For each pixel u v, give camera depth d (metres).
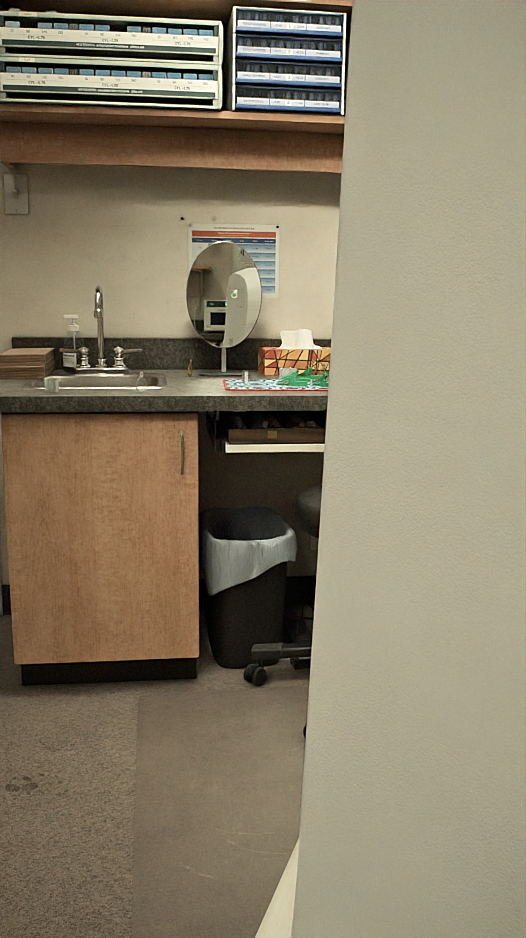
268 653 2.243
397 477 0.201
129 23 2.122
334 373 0.212
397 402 0.201
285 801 1.747
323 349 2.561
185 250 2.557
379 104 0.201
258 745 1.962
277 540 2.264
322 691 0.216
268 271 2.603
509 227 0.182
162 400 2.013
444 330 0.193
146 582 2.132
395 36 0.198
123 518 2.088
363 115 0.204
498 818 0.186
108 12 2.258
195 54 2.143
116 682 2.269
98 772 1.845
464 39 0.188
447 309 0.192
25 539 2.066
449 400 0.192
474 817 0.190
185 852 1.581
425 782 0.198
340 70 2.205
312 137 2.384
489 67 0.184
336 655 0.213
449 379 0.192
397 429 0.201
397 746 0.202
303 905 0.221
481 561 0.188
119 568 2.115
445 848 0.195
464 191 0.189
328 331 2.670
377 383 0.204
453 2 0.189
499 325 0.184
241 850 1.590
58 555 2.086
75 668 2.247
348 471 0.210
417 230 0.196
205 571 2.349
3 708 2.115
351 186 0.207
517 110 0.181
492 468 0.186
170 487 2.087
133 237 2.528
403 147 0.198
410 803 0.200
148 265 2.552
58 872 1.522
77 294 2.542
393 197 0.200
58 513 2.064
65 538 2.079
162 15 2.281
